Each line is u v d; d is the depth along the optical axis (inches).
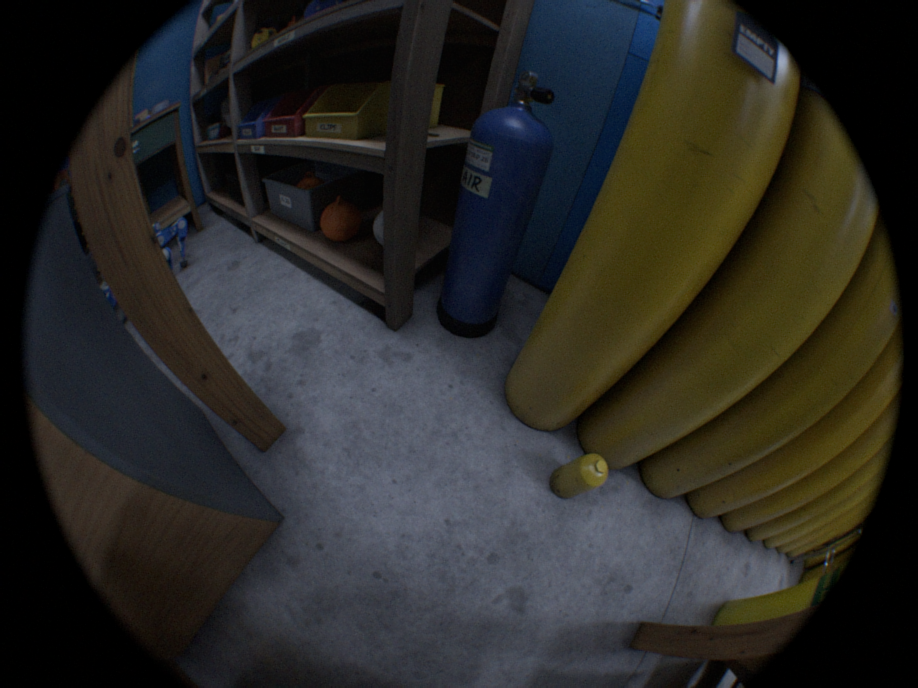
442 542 20.08
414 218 23.63
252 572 13.88
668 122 7.21
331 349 29.99
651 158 9.06
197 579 7.84
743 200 6.94
